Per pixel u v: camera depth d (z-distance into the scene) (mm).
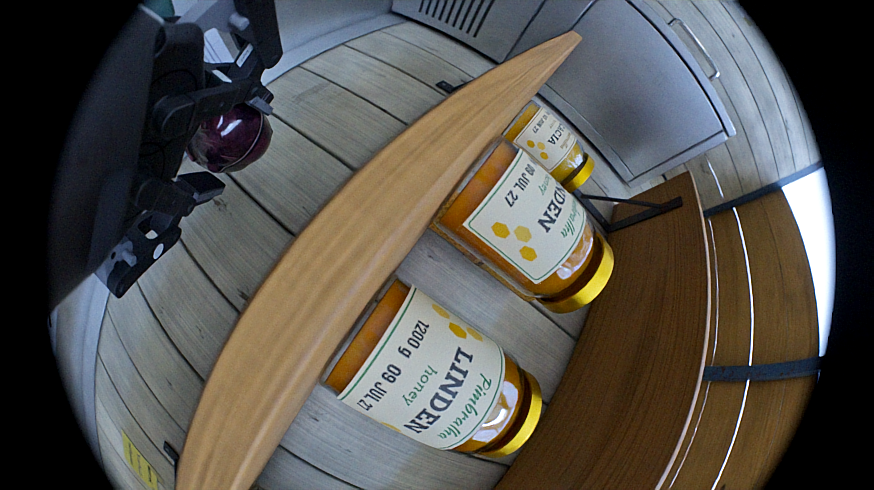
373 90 294
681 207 223
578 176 219
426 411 105
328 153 257
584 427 194
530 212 107
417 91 317
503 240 115
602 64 262
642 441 121
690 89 166
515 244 115
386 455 202
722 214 476
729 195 405
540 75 94
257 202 220
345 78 285
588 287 119
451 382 111
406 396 104
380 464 197
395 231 52
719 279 428
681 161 288
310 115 255
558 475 169
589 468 147
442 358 115
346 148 262
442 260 270
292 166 238
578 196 364
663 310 192
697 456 193
